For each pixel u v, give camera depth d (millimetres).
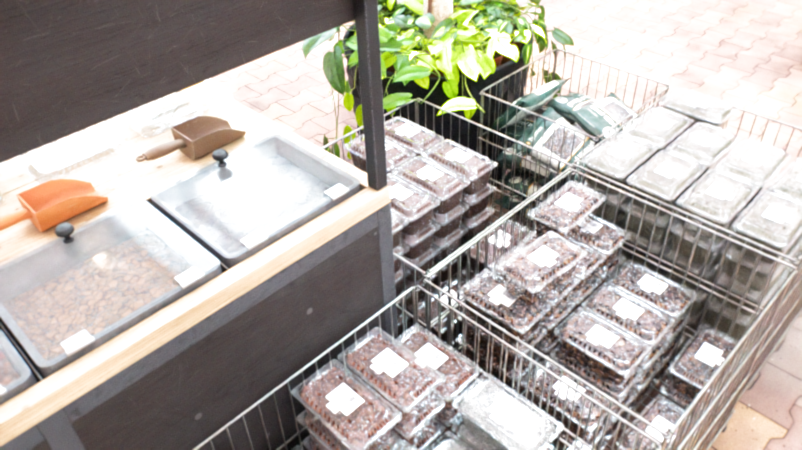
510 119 2323
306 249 1276
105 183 1424
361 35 1172
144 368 1111
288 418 1472
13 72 810
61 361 1035
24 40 803
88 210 1351
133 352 1080
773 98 3409
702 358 1696
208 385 1242
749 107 3347
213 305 1163
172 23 929
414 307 1578
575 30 4146
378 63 1211
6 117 825
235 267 1203
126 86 919
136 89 932
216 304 1167
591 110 2231
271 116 3440
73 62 855
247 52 1037
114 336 1087
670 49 3892
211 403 1269
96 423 1088
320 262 1323
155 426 1188
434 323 1697
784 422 1946
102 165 1479
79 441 1077
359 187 1377
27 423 992
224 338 1219
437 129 2497
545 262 1609
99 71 884
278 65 3903
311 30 1108
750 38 3971
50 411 1013
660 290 1766
